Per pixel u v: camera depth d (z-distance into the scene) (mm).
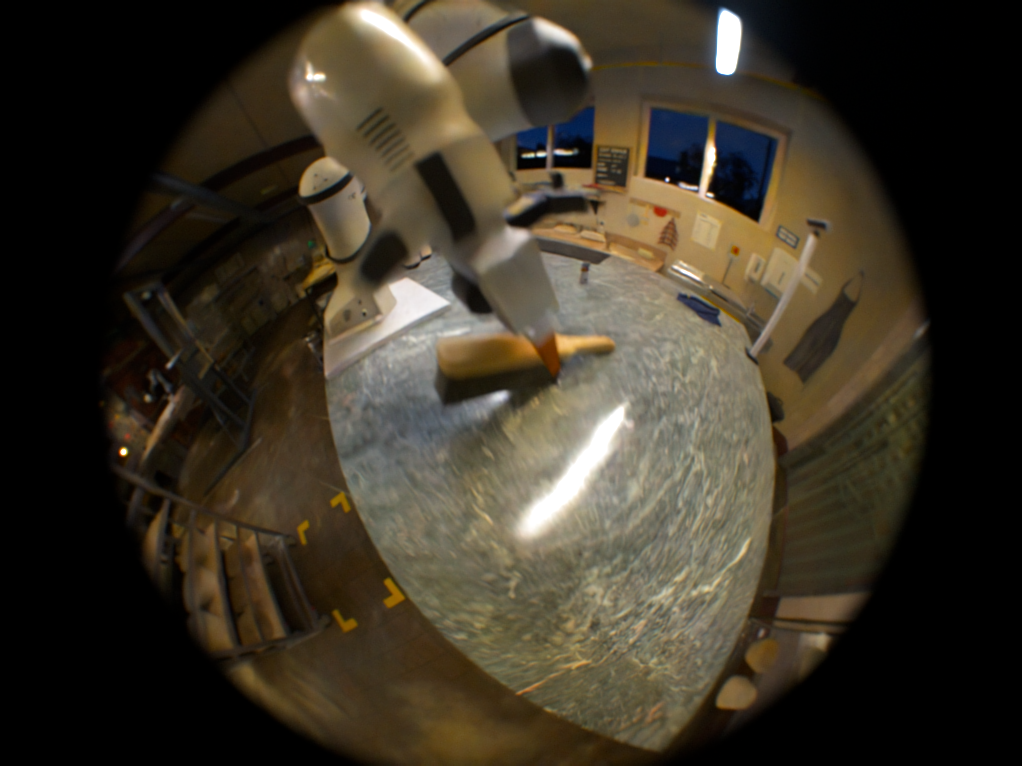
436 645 335
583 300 486
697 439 223
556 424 255
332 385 290
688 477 187
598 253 882
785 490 537
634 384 300
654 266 1069
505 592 121
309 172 95
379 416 255
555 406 274
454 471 212
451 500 188
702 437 224
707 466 191
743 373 322
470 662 283
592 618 93
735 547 96
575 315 433
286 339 2131
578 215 1567
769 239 442
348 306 335
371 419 250
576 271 645
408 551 141
